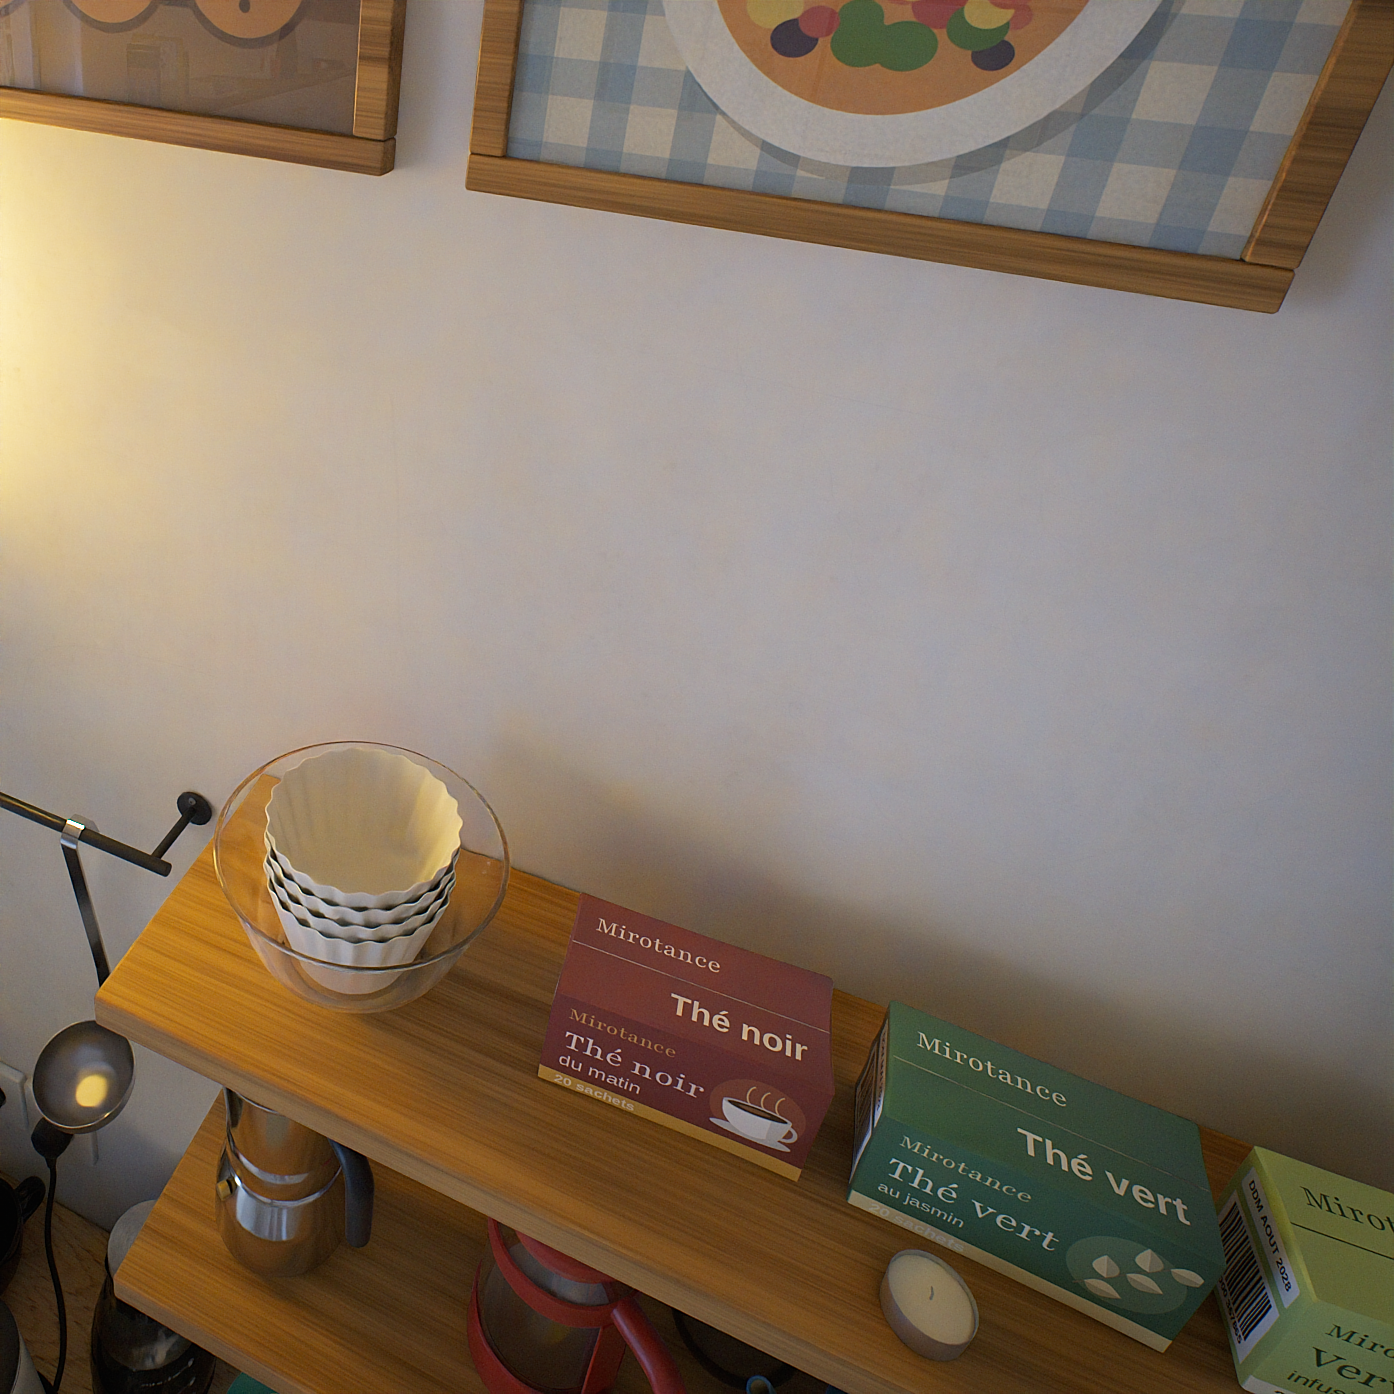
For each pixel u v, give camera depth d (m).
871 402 0.517
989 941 0.603
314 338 0.629
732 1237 0.525
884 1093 0.526
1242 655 0.494
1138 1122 0.514
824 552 0.555
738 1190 0.545
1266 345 0.445
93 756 0.864
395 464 0.640
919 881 0.606
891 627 0.556
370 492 0.656
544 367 0.578
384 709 0.719
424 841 0.649
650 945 0.587
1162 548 0.490
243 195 0.612
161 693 0.802
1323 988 0.538
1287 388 0.448
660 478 0.576
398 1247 0.777
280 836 0.628
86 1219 1.177
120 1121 1.071
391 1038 0.608
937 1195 0.516
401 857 0.661
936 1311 0.490
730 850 0.650
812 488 0.545
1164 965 0.567
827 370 0.520
